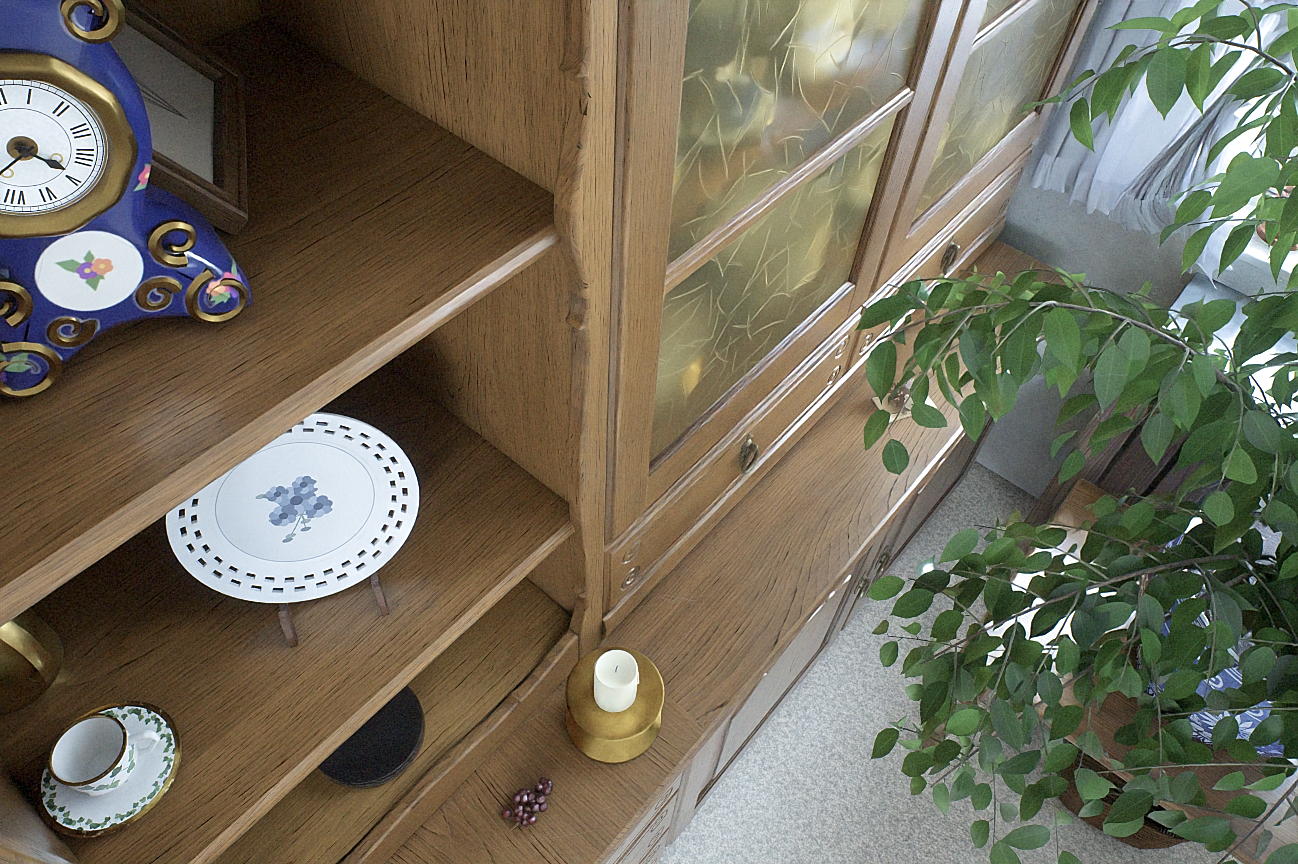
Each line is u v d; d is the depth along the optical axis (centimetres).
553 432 89.9
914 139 108.2
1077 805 177.0
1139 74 98.9
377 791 102.6
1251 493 94.8
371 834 99.4
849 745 187.3
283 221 63.7
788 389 123.7
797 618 125.1
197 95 66.5
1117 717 144.2
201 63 67.9
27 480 49.7
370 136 70.1
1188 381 87.5
